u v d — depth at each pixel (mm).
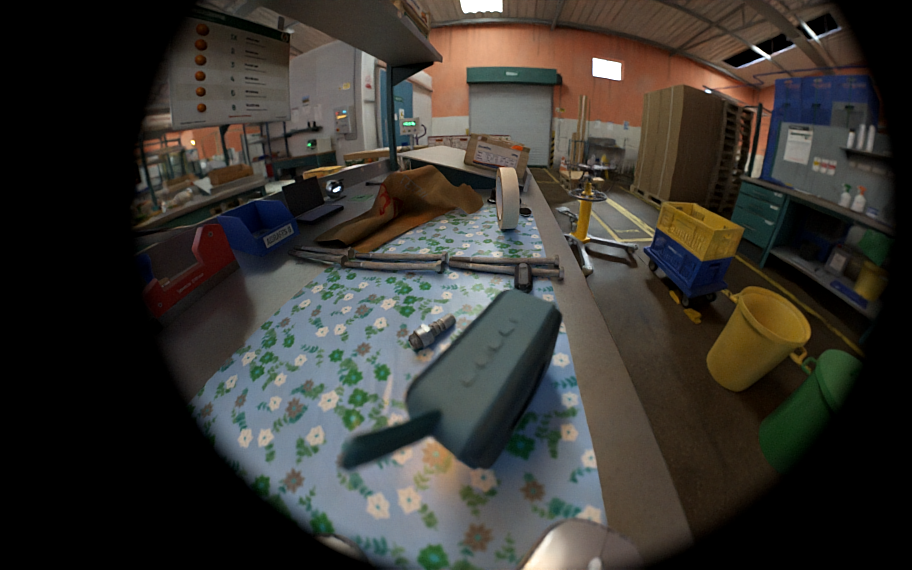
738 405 407
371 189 638
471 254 291
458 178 628
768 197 1223
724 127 2374
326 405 79
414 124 2240
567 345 154
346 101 2647
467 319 181
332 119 2731
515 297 114
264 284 165
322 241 291
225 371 57
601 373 127
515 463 70
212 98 149
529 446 80
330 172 1194
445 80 5497
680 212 1139
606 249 1814
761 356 393
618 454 69
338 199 522
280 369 86
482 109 5787
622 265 1562
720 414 411
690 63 5069
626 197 3524
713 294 1009
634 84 5505
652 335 899
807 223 1037
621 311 1099
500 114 5850
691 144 2531
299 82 2413
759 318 571
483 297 211
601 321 178
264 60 242
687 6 2924
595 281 1390
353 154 2305
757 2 883
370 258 254
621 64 5411
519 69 5069
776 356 346
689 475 256
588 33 4973
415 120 2228
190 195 440
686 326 906
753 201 1403
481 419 52
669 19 3605
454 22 4624
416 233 345
